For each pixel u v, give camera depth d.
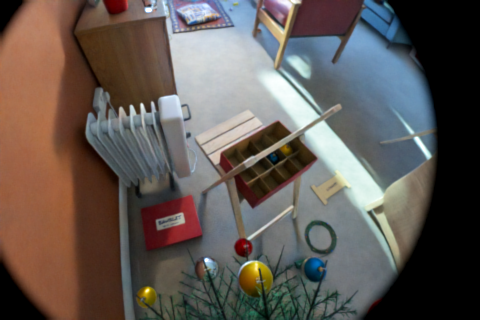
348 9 1.440
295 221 1.164
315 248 1.078
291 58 2.013
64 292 0.504
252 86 1.782
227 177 0.676
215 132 0.963
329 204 1.212
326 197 1.230
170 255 1.076
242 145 0.850
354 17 1.550
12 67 0.463
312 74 1.878
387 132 1.507
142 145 0.908
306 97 1.708
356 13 1.496
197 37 2.227
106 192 0.990
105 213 0.927
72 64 0.837
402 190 0.861
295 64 1.958
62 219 0.594
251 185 0.806
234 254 1.076
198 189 1.278
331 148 1.431
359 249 1.060
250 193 0.712
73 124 0.780
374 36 2.369
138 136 0.858
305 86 1.784
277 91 1.747
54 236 0.535
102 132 0.804
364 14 2.348
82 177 0.780
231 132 0.962
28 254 0.416
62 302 0.479
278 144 0.552
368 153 1.404
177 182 1.304
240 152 0.896
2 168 0.397
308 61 1.990
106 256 0.833
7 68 0.442
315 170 1.339
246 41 2.178
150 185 1.295
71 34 0.852
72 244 0.614
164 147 0.972
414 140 1.464
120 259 0.974
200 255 1.076
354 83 1.821
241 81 1.818
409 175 0.814
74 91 0.828
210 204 1.226
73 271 0.579
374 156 1.389
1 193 0.380
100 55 0.976
